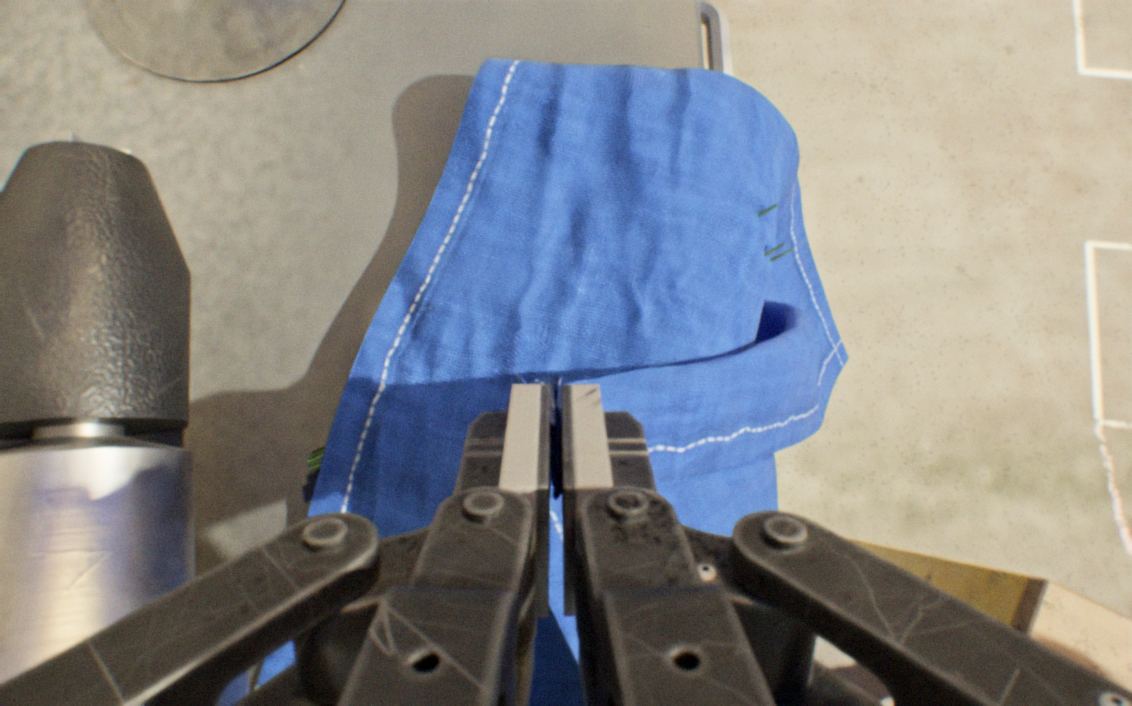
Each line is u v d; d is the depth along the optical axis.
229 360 0.186
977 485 1.077
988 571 0.414
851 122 1.186
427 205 0.193
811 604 0.079
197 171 0.196
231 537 0.178
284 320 0.188
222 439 0.182
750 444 0.180
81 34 0.204
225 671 0.073
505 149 0.183
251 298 0.189
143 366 0.144
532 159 0.183
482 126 0.183
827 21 1.220
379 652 0.065
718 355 0.180
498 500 0.093
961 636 0.073
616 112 0.181
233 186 0.195
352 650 0.087
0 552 0.126
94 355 0.137
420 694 0.061
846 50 1.209
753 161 0.187
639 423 0.127
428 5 0.204
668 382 0.158
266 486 0.180
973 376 1.107
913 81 1.198
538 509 0.102
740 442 0.177
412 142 0.197
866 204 1.159
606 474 0.104
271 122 0.198
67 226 0.141
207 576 0.082
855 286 1.135
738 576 0.088
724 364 0.168
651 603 0.071
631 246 0.179
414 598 0.071
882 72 1.202
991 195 1.161
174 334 0.153
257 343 0.187
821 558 0.085
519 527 0.091
